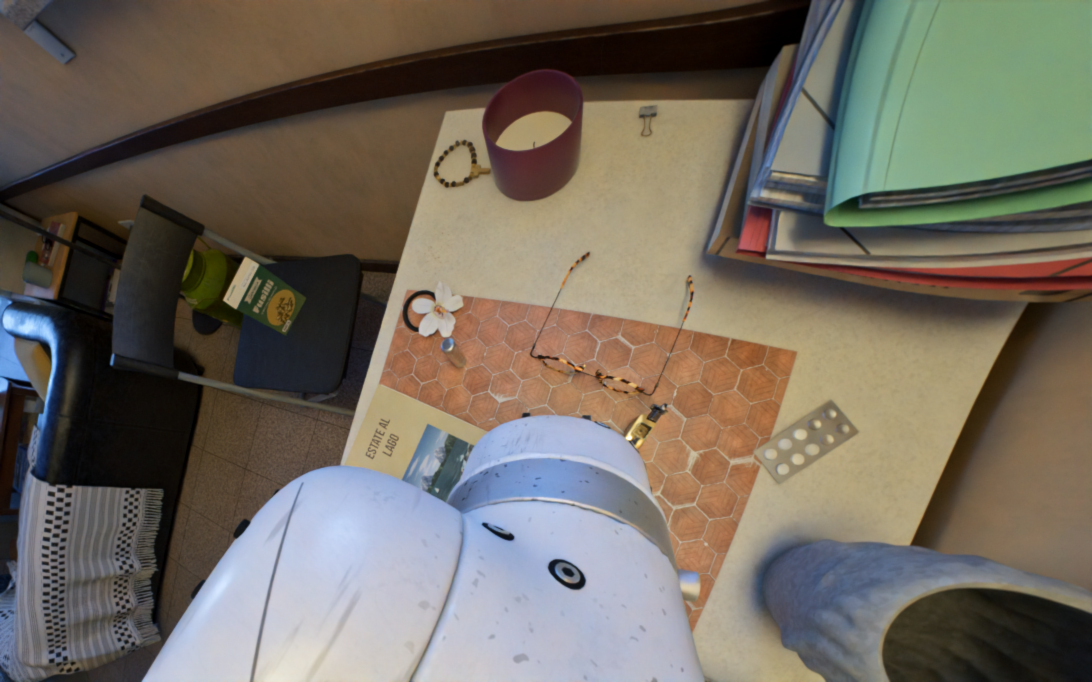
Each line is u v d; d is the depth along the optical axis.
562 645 0.062
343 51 0.533
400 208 0.951
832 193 0.187
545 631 0.063
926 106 0.160
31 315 1.405
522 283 0.452
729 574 0.350
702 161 0.360
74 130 0.905
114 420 1.424
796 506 0.325
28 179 1.249
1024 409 0.244
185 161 0.970
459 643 0.058
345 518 0.069
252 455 1.654
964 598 0.214
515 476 0.109
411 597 0.060
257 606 0.060
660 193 0.381
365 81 0.568
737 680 0.341
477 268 0.478
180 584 1.873
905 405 0.284
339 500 0.073
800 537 0.322
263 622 0.059
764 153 0.260
